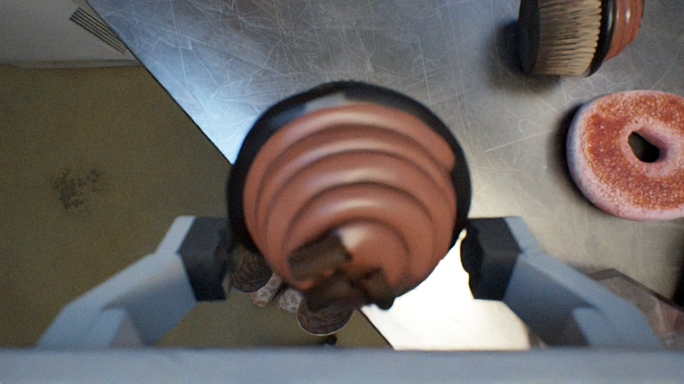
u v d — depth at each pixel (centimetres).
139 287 8.4
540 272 8.8
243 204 9.7
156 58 28.2
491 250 9.3
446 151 9.2
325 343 118.4
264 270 105.5
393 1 27.2
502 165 26.9
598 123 24.5
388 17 27.2
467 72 27.0
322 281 8.0
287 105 8.7
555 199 26.8
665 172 23.9
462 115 27.0
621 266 26.6
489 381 5.7
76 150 129.4
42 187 130.1
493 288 9.9
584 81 26.6
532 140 26.8
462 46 27.0
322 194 7.7
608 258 26.6
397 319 27.4
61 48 97.6
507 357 6.1
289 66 27.7
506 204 26.9
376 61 27.3
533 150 26.8
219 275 10.0
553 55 22.4
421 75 27.2
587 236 26.7
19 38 92.0
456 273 27.2
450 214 8.8
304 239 7.8
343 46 27.4
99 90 128.7
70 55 101.8
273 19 27.7
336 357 6.1
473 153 27.0
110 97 128.6
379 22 27.3
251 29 27.8
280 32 27.7
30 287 130.7
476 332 27.1
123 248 128.8
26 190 130.4
